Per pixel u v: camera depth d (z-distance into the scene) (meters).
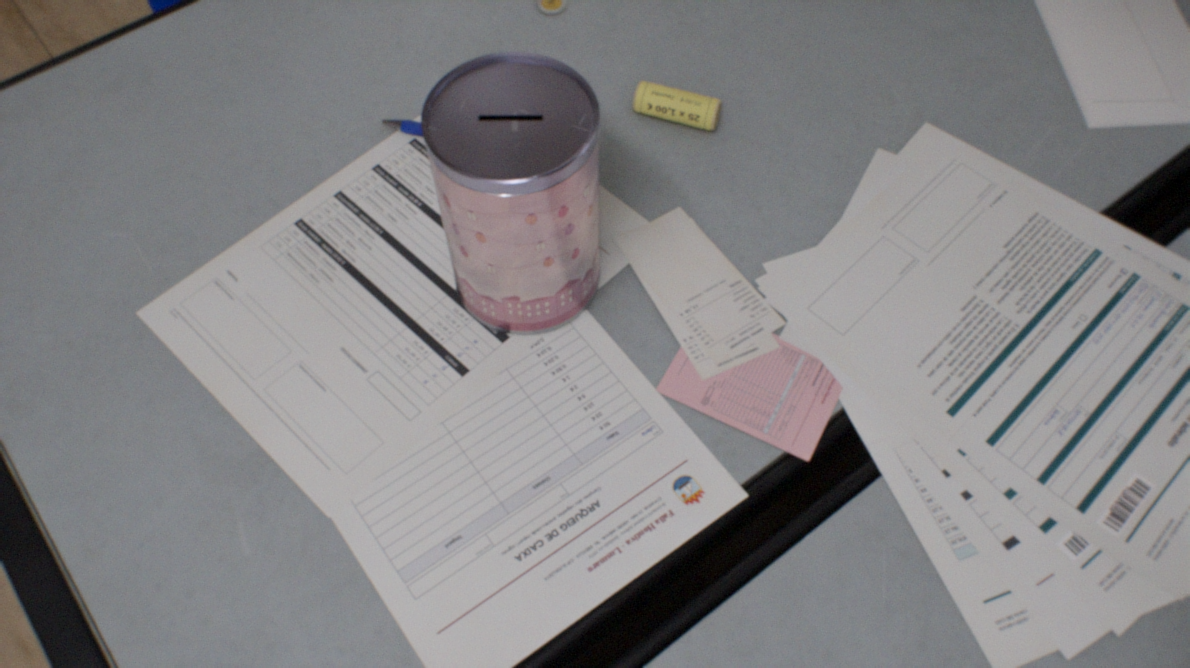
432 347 0.669
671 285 0.692
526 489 0.617
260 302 0.689
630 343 0.671
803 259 0.702
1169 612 0.576
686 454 0.628
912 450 0.627
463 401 0.648
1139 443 0.627
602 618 0.578
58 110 0.784
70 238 0.719
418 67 0.806
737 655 0.565
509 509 0.610
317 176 0.748
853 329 0.671
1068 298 0.683
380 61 0.810
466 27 0.830
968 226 0.715
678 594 0.957
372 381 0.656
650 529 0.603
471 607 0.579
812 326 0.672
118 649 0.568
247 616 0.578
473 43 0.820
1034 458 0.622
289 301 0.689
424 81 0.798
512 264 0.606
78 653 0.567
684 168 0.750
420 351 0.668
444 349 0.668
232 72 0.804
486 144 0.560
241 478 0.622
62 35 1.896
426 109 0.570
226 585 0.587
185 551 0.598
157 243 0.716
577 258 0.627
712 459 0.627
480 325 0.678
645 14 0.837
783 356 0.664
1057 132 0.766
